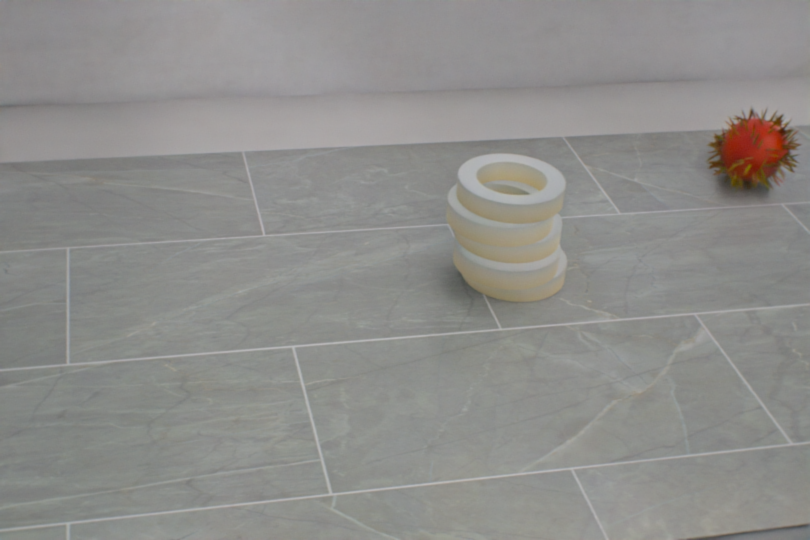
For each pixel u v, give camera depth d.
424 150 0.702
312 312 0.557
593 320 0.565
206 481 0.458
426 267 0.595
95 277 0.570
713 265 0.614
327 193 0.652
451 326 0.554
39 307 0.547
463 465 0.475
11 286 0.559
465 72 0.782
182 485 0.455
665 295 0.587
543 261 0.568
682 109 0.776
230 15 0.727
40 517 0.437
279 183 0.658
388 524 0.445
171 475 0.460
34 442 0.470
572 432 0.496
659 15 0.792
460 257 0.571
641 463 0.482
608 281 0.595
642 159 0.710
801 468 0.486
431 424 0.495
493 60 0.782
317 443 0.480
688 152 0.721
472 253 0.570
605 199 0.666
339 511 0.449
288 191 0.651
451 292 0.578
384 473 0.468
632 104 0.778
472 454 0.481
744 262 0.618
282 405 0.499
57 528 0.433
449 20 0.761
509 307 0.570
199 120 0.720
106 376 0.508
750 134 0.669
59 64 0.720
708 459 0.487
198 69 0.741
